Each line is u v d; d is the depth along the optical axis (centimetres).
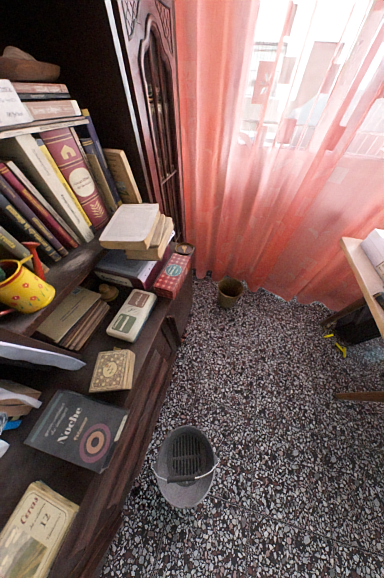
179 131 82.0
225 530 68.1
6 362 32.2
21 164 29.8
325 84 54.5
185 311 98.1
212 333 124.0
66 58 35.3
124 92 37.8
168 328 67.1
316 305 142.0
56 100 31.3
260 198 85.7
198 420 91.6
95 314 48.4
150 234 43.3
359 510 71.5
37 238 34.6
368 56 44.2
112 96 38.9
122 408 37.1
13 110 24.8
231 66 57.5
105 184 45.3
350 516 70.5
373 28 51.6
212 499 73.6
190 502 63.4
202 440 79.2
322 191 76.5
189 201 103.3
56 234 39.5
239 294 127.1
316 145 78.3
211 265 154.8
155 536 66.8
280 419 92.5
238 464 81.0
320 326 129.5
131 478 59.9
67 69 36.7
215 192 95.9
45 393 39.5
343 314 109.8
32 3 29.7
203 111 61.2
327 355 115.4
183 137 75.3
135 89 45.2
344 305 127.3
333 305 132.9
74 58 35.0
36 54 35.7
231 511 71.4
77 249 43.3
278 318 133.2
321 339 122.8
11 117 24.8
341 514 70.9
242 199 91.1
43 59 36.2
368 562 62.6
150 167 61.9
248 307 139.1
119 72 35.2
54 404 35.6
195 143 78.3
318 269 104.3
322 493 74.9
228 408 95.4
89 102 41.0
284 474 78.9
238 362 111.4
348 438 87.5
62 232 38.9
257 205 89.4
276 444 85.8
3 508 28.2
